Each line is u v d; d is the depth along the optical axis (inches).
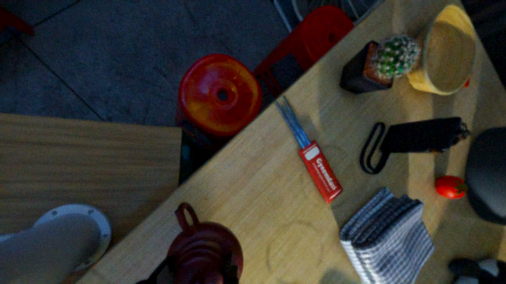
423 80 15.23
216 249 8.13
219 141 26.39
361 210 14.96
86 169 13.10
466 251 19.07
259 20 44.22
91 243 11.85
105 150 13.43
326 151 14.40
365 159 15.47
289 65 46.36
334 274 14.53
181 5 39.34
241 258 8.57
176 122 35.57
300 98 13.80
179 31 39.19
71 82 33.93
